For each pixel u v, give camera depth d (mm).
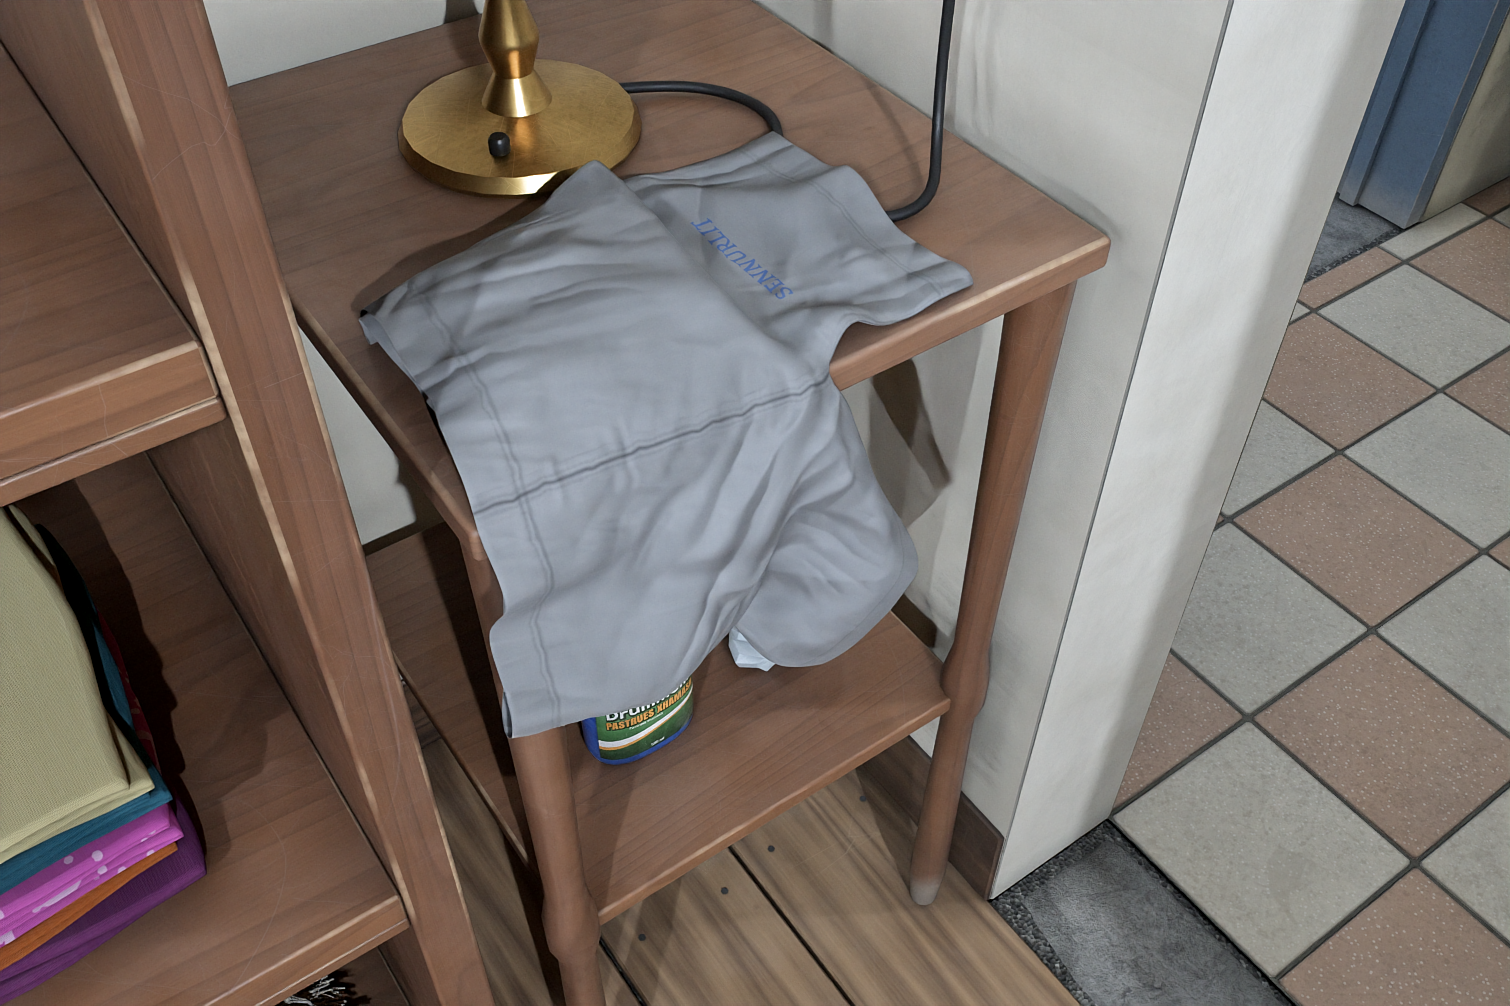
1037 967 1200
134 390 435
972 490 985
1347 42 716
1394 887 1257
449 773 1332
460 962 764
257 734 763
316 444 485
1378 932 1226
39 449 427
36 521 875
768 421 637
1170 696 1406
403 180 758
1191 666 1434
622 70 846
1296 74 705
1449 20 1812
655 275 637
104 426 436
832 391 653
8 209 489
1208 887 1255
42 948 653
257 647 807
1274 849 1284
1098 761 1186
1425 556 1546
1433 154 1910
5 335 439
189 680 789
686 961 1200
